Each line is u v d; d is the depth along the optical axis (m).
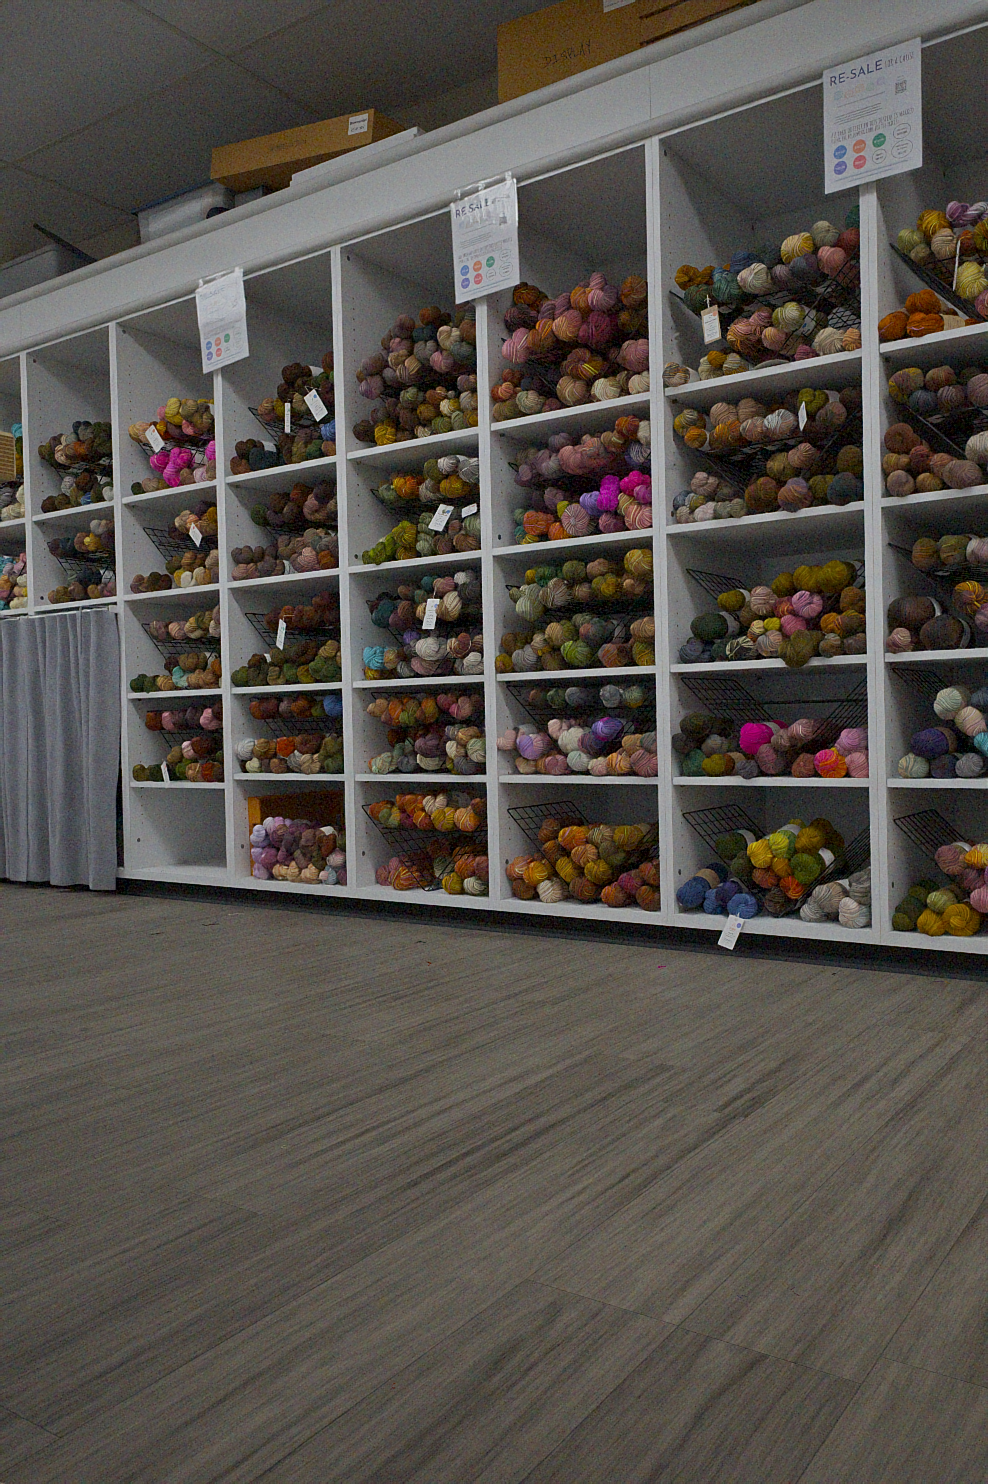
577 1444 0.969
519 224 3.430
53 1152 1.671
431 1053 2.123
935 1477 0.920
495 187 3.248
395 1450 0.967
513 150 3.218
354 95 4.181
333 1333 1.154
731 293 2.822
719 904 2.975
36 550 4.550
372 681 3.569
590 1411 1.015
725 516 2.881
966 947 2.593
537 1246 1.334
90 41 3.826
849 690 3.361
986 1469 0.928
